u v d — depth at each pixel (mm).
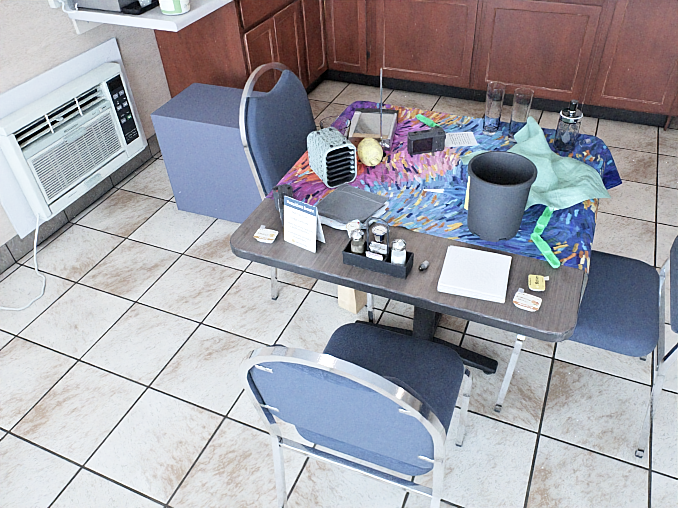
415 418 1006
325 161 1569
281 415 1273
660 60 3048
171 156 2651
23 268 2577
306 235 1411
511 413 1894
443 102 3691
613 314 1591
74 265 2577
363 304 2290
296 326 2235
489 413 1898
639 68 3114
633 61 3105
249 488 1731
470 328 2191
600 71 3198
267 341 2181
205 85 2748
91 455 1840
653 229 2605
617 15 2992
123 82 2837
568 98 3363
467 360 2006
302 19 3432
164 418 1935
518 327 1215
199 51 3045
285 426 1891
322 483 1733
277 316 2280
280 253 1423
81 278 2509
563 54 3229
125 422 1929
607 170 1784
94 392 2030
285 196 1394
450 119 1930
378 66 3733
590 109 3431
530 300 1244
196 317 2294
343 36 3710
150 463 1808
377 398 998
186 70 3163
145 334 2235
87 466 1810
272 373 1090
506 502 1665
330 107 3702
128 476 1777
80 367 2120
